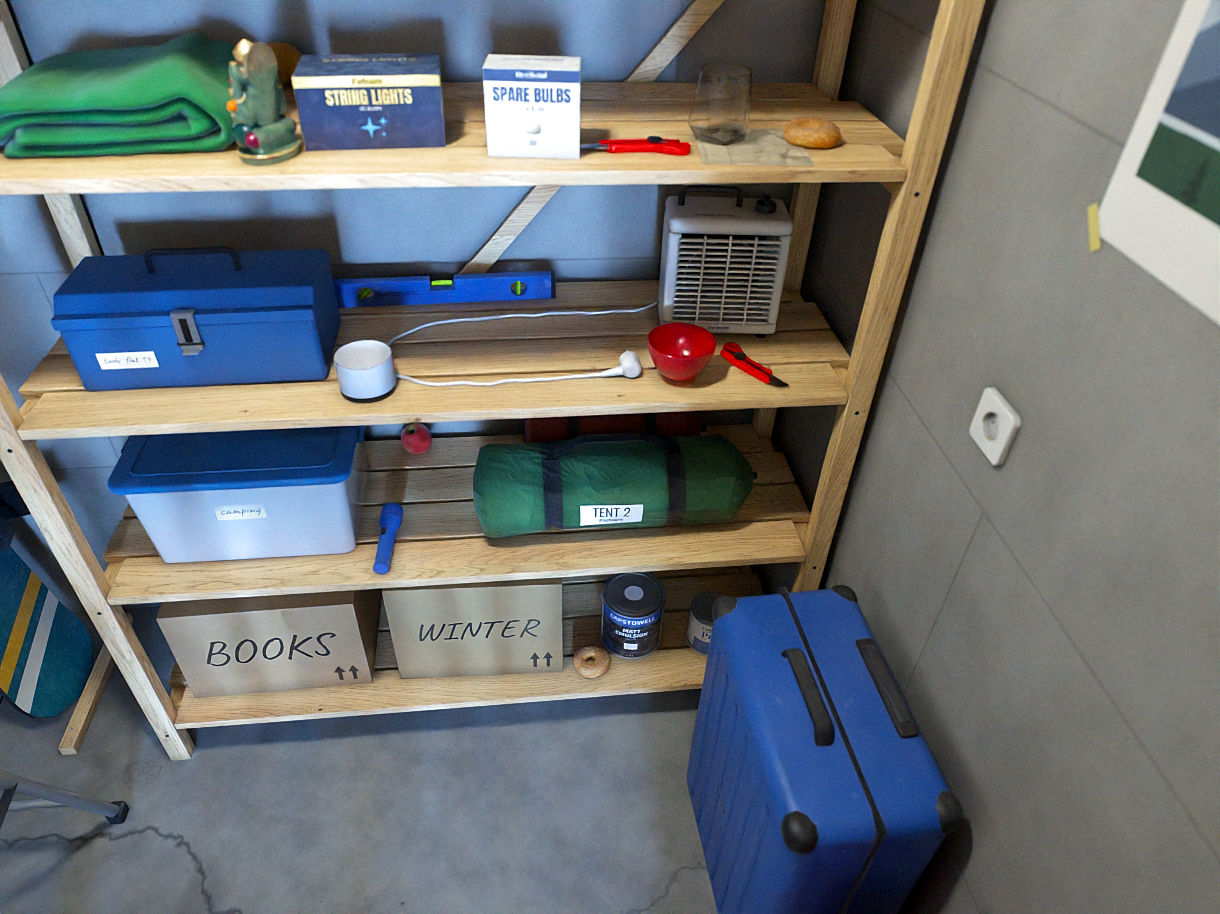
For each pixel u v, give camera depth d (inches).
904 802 46.19
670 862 68.34
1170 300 31.40
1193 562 30.90
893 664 57.10
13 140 43.71
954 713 49.11
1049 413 38.99
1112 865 36.00
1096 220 35.06
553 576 64.30
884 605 58.11
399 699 73.46
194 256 55.36
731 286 62.22
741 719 52.28
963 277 45.88
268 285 52.46
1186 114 30.07
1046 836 40.66
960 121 45.36
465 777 73.69
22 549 80.51
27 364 68.01
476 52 56.99
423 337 60.43
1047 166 38.21
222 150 45.30
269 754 74.80
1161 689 32.76
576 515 63.65
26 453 51.53
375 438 76.91
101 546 81.42
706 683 61.09
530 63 43.57
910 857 47.57
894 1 52.20
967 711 47.62
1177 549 31.64
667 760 75.61
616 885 66.76
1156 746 33.15
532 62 43.67
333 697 73.40
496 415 53.90
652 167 45.14
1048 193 38.25
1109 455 35.11
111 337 51.54
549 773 74.25
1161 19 31.07
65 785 71.79
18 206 59.92
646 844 69.46
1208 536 30.15
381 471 73.02
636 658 77.59
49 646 77.58
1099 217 34.90
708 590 84.73
